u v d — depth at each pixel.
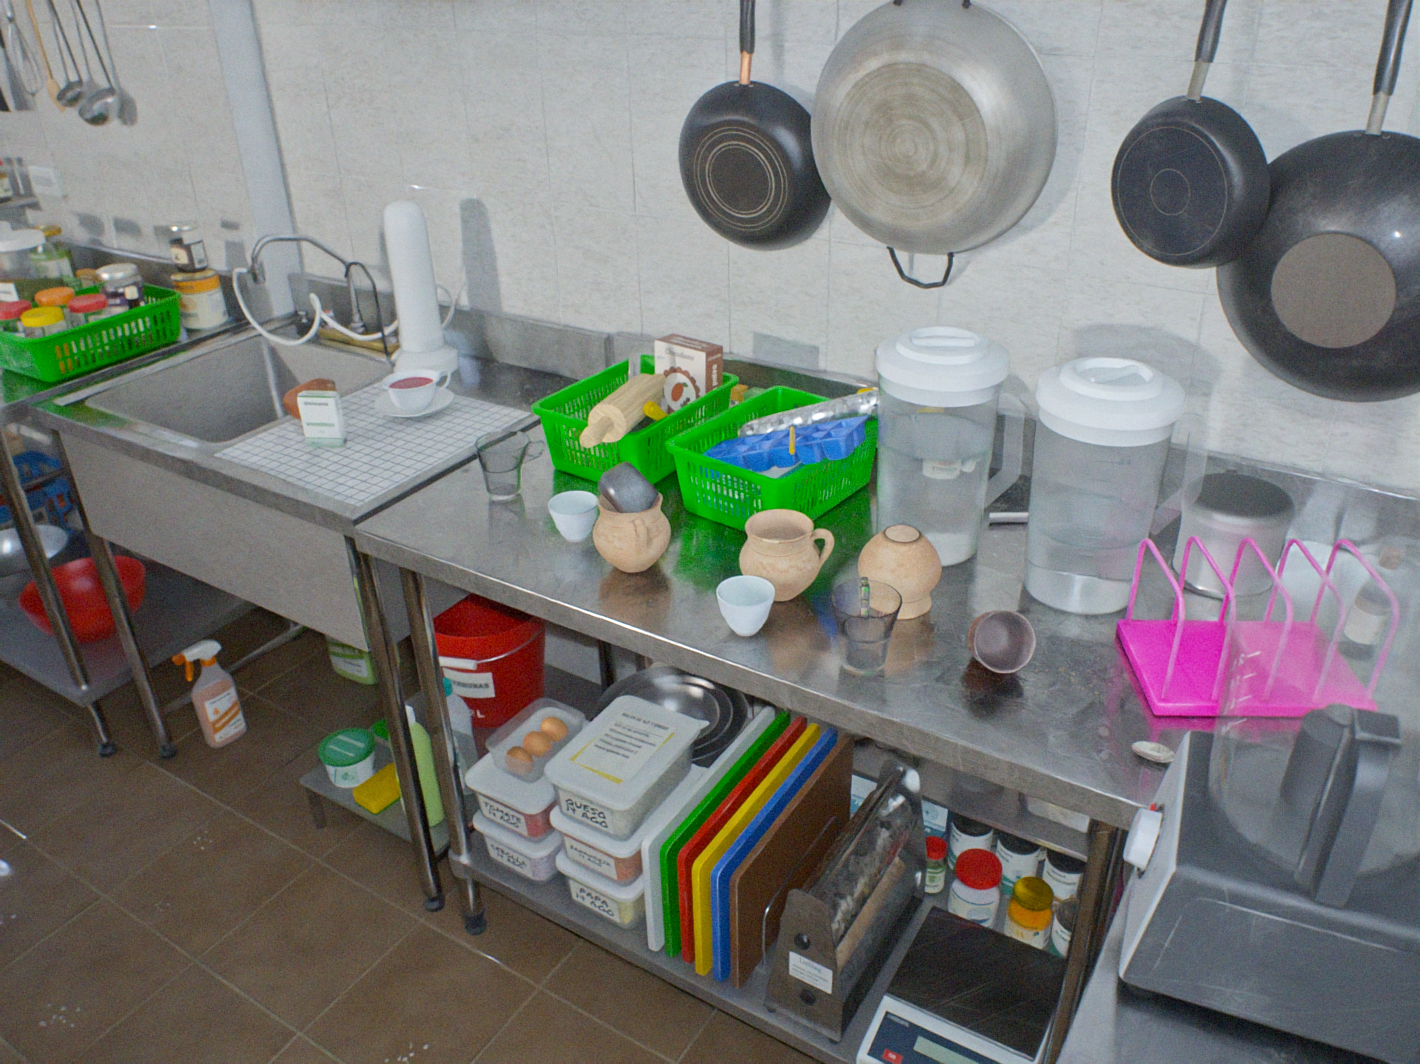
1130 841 0.983
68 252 2.818
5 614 2.785
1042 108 1.525
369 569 1.798
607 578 1.549
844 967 1.788
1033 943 1.797
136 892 2.232
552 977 2.039
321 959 2.082
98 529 2.263
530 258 2.228
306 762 2.574
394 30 2.165
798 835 1.816
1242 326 1.512
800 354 1.983
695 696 2.262
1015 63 1.497
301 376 2.515
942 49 1.495
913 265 1.795
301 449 1.973
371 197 2.399
